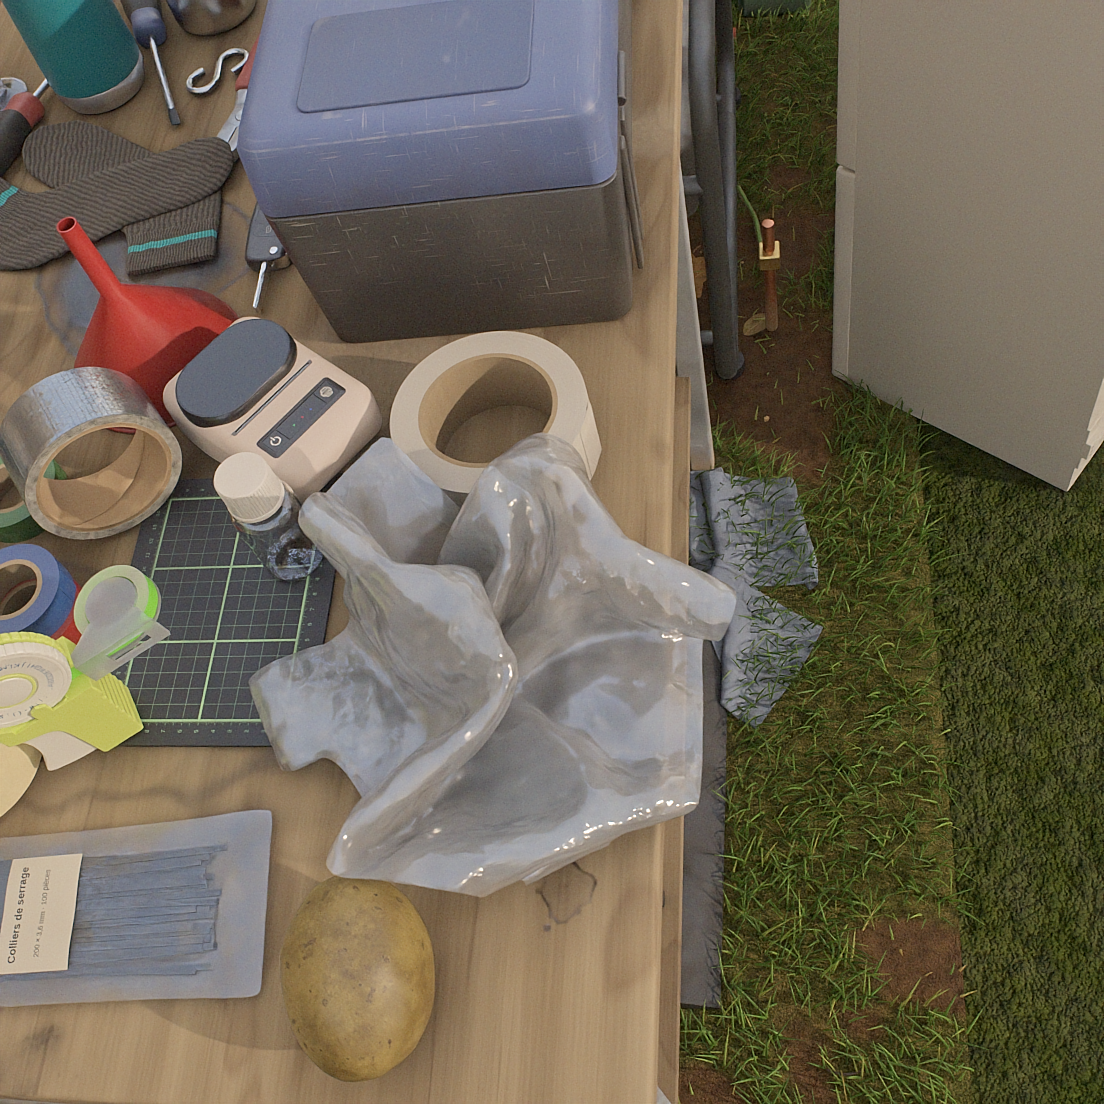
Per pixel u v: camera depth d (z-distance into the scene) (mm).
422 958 592
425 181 707
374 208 727
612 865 644
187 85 996
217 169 930
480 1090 600
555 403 732
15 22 937
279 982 641
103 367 819
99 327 810
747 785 1483
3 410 865
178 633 750
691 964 1370
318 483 757
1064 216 1259
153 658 744
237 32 1031
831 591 1588
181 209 926
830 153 1952
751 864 1437
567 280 779
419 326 823
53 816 707
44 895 670
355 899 592
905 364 1620
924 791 1446
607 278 777
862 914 1390
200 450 820
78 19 934
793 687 1505
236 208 927
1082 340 1377
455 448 788
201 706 723
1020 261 1347
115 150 972
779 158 1944
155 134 984
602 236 743
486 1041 611
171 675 736
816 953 1378
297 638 735
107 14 953
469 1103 598
